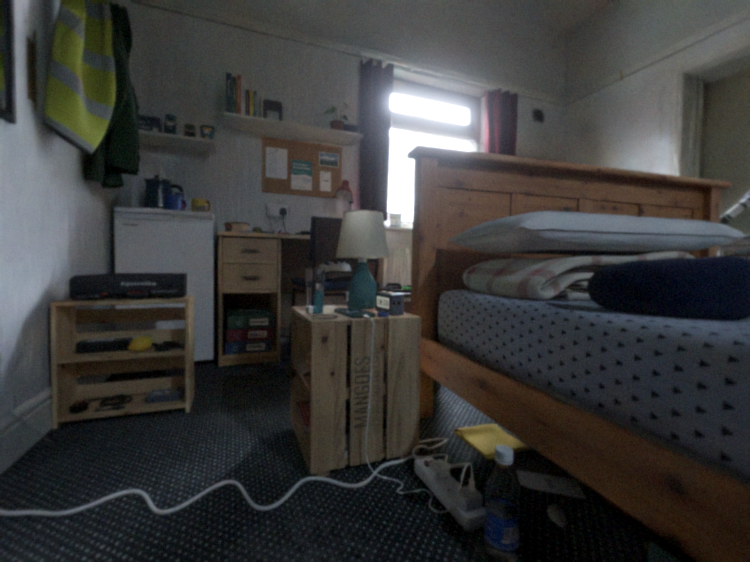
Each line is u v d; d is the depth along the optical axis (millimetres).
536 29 3316
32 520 770
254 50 2428
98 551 690
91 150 1272
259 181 2471
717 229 977
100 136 1286
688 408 500
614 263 943
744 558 408
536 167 1417
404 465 1003
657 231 946
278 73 2491
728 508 422
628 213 1623
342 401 944
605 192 1569
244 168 2432
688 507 463
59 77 1160
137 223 1775
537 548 712
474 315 1023
